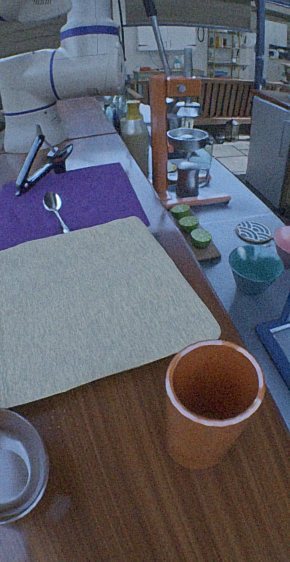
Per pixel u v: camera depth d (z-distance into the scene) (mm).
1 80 702
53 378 297
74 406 295
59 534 199
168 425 213
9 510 198
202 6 2550
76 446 264
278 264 615
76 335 343
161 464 250
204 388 249
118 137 861
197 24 2708
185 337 333
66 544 192
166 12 2557
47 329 347
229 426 168
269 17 6932
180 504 221
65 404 296
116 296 372
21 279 410
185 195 907
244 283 597
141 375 320
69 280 402
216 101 3607
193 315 352
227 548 186
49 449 260
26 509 184
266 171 2466
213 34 5120
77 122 1021
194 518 211
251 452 252
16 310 369
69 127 980
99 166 704
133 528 206
